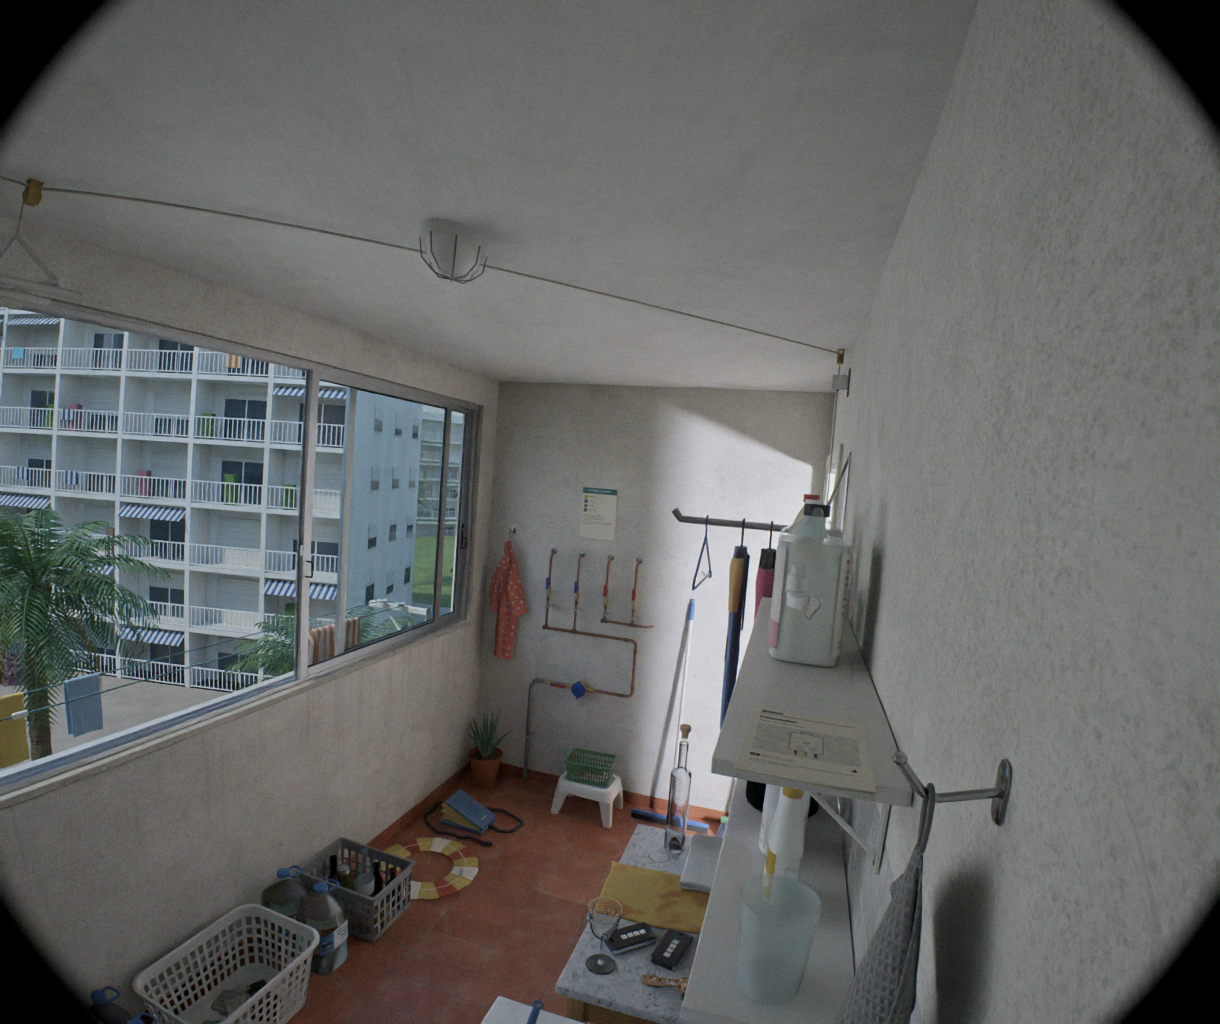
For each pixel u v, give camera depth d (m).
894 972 0.390
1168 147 0.230
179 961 1.789
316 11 0.648
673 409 3.483
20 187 1.071
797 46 0.674
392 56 0.742
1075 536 0.330
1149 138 0.248
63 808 1.491
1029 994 0.286
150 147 0.970
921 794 0.402
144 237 1.439
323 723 2.550
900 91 0.733
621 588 3.613
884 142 0.859
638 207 1.181
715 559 3.448
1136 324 0.272
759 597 1.803
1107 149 0.296
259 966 2.060
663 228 1.275
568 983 1.219
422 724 3.303
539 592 3.764
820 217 1.148
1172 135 0.225
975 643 0.497
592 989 1.207
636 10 0.640
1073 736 0.302
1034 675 0.366
